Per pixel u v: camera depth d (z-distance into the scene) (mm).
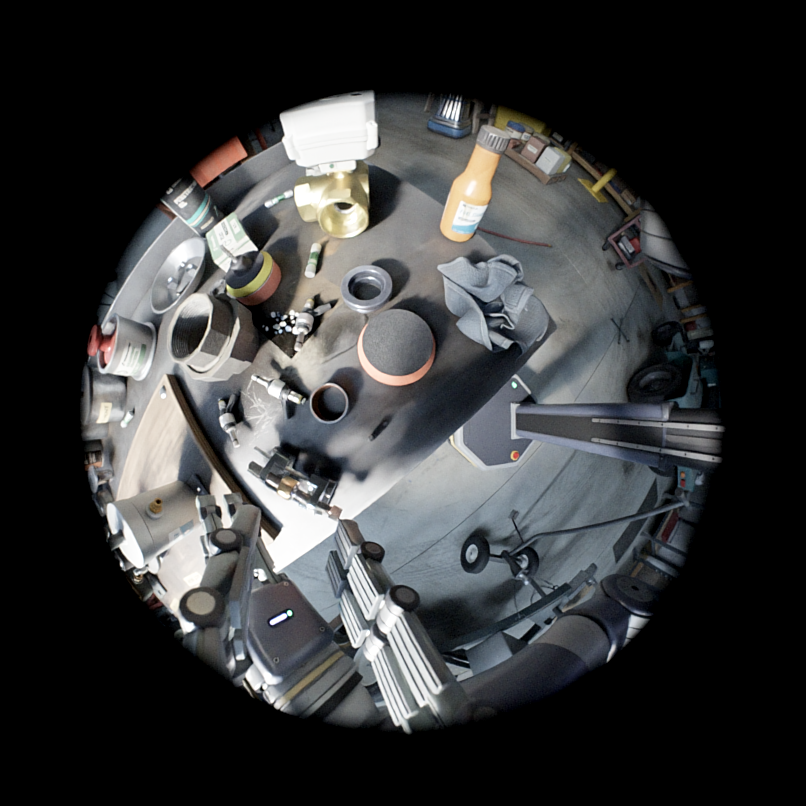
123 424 175
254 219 201
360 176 156
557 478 1183
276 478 183
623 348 1232
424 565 1123
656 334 1183
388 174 216
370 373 209
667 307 1360
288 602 84
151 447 179
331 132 77
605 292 1208
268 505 217
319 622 80
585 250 1188
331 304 218
